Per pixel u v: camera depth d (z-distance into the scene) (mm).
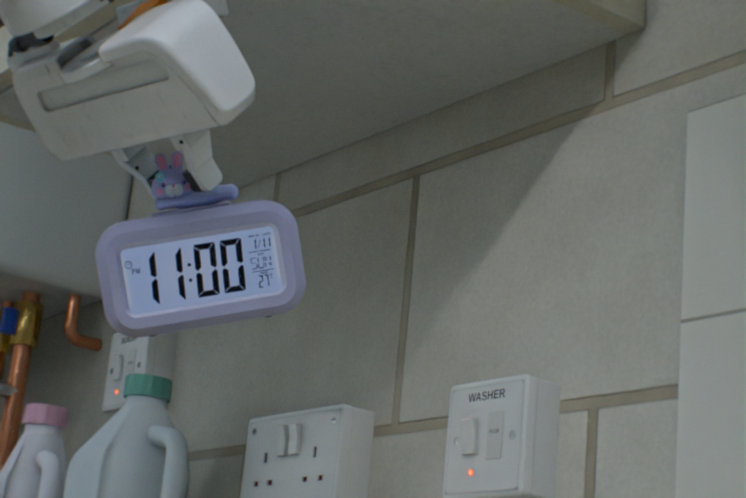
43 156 1652
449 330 1174
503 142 1178
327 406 1228
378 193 1303
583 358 1043
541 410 1038
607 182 1068
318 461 1216
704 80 1015
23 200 1627
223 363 1448
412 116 1279
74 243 1656
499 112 1191
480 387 1074
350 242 1320
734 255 946
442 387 1163
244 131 1351
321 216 1370
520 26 1091
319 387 1302
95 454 1334
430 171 1248
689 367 953
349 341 1282
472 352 1144
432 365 1180
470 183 1199
